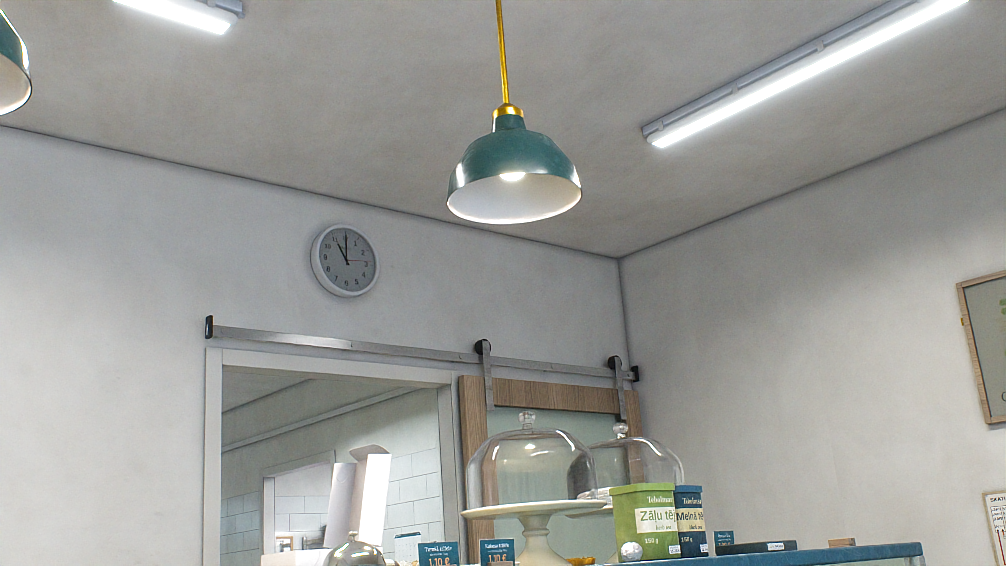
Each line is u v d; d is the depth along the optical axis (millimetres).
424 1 2732
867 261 4044
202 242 3606
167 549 3228
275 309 3730
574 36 2969
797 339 4248
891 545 1714
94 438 3171
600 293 4976
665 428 4744
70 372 3177
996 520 3509
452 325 4281
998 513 3507
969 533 3587
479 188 1963
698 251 4733
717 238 4655
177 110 3233
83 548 3061
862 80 3386
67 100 3116
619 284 5092
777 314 4343
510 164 1748
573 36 2968
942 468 3694
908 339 3864
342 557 1186
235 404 8230
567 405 4505
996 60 3317
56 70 2938
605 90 3318
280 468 7605
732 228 4595
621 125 3590
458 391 4190
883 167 4045
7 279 3127
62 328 3197
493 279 4515
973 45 3205
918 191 3914
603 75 3217
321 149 3599
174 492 3293
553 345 4655
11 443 3006
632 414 4779
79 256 3296
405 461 6355
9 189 3205
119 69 2959
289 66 3015
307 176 3824
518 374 4459
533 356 4550
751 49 3123
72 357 3193
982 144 3741
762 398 4345
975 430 3620
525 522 1829
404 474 6344
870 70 3320
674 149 3833
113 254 3375
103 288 3321
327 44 2910
